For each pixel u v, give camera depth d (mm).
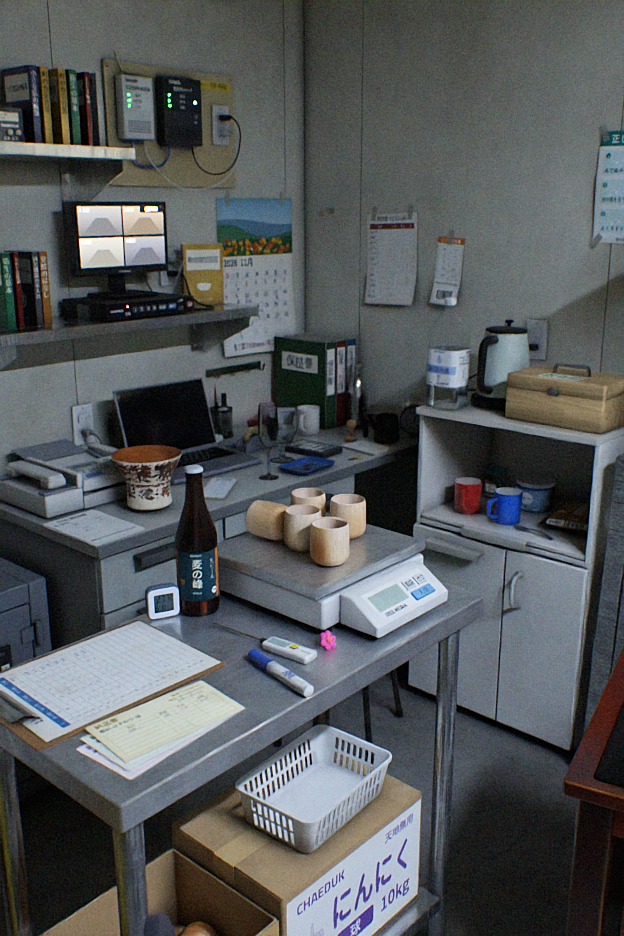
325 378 3130
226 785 2411
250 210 3095
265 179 3122
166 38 2719
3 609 2157
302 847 1549
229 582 1607
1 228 2442
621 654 1859
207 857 1575
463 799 2354
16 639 2199
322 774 1771
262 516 1635
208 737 1203
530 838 2209
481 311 2893
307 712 1305
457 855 2151
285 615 1528
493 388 2564
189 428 2851
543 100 2613
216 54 2868
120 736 1196
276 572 1516
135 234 2619
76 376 2703
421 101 2879
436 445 2695
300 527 1577
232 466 2687
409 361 3122
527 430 2378
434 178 2906
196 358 3040
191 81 2747
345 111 3082
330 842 1585
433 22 2794
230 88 2920
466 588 2618
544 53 2582
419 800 1717
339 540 1515
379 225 3085
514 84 2661
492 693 2635
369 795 1671
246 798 1601
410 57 2873
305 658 1388
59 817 2285
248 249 3121
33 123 2296
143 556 2182
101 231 2532
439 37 2791
